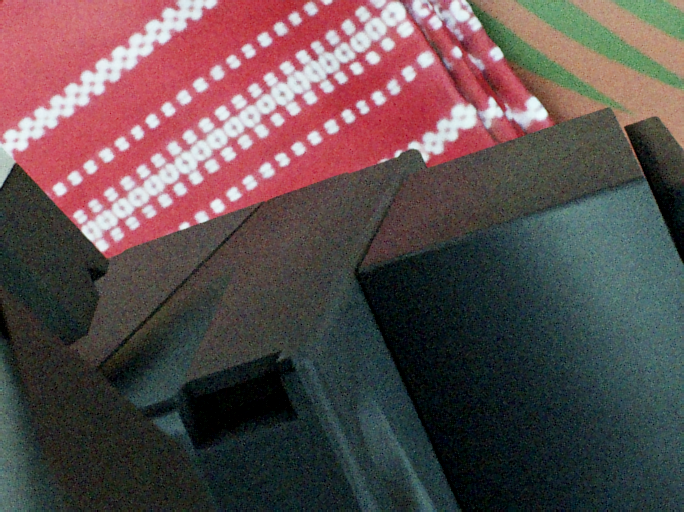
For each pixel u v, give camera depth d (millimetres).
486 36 310
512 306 108
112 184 330
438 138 304
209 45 319
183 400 90
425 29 306
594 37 313
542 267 107
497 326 108
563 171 120
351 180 165
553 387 108
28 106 328
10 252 92
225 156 324
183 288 131
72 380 58
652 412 107
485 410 109
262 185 323
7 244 92
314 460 88
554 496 109
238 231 157
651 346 107
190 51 321
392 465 99
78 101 326
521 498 109
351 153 316
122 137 328
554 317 107
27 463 51
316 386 88
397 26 302
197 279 133
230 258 139
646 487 108
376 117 310
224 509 89
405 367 109
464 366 109
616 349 107
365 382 98
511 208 111
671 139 128
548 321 107
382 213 134
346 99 312
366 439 100
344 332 98
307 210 153
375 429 99
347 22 305
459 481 110
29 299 93
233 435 90
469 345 108
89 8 319
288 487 88
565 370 108
